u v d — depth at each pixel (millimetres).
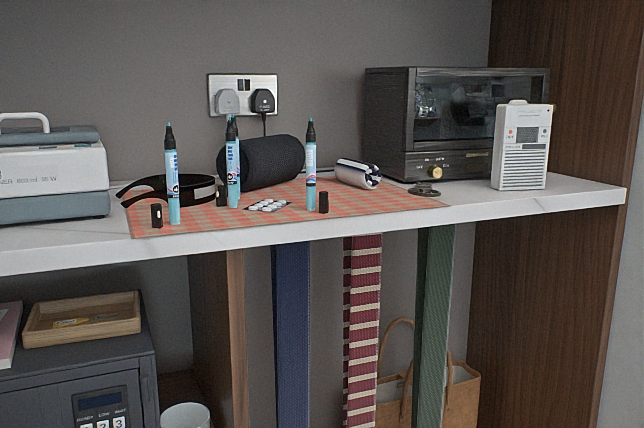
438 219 847
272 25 1099
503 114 932
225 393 853
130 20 999
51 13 950
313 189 805
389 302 1362
